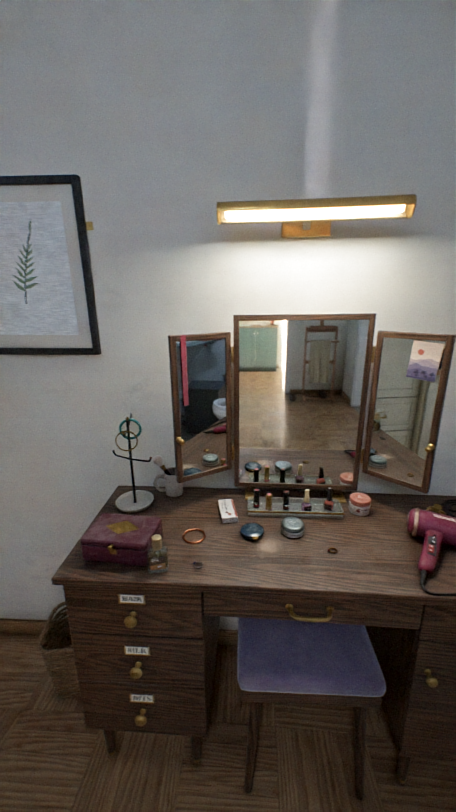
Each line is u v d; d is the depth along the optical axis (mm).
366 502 1142
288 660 1005
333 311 1135
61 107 1031
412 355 1024
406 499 1247
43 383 1281
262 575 918
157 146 1040
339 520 1135
